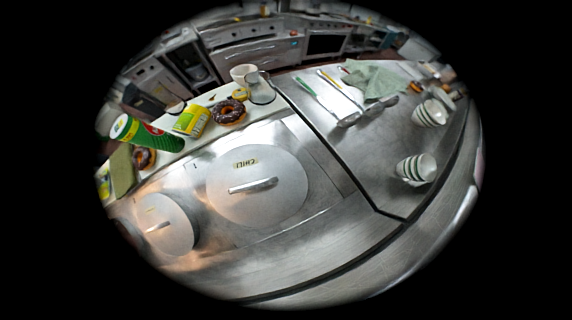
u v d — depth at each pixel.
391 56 2.213
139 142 0.162
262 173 0.259
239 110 0.286
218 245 0.237
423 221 0.080
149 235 0.188
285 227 0.264
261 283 0.164
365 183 0.304
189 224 0.220
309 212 0.278
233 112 0.279
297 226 0.266
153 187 0.264
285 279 0.164
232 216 0.236
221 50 0.839
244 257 0.232
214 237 0.243
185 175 0.284
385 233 0.185
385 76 0.433
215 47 0.866
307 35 1.028
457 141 0.263
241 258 0.230
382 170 0.317
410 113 0.394
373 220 0.252
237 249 0.238
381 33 1.489
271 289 0.138
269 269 0.216
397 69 0.503
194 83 1.155
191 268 0.198
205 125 0.297
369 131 0.350
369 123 0.359
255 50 0.982
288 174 0.266
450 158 0.238
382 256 0.072
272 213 0.241
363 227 0.247
